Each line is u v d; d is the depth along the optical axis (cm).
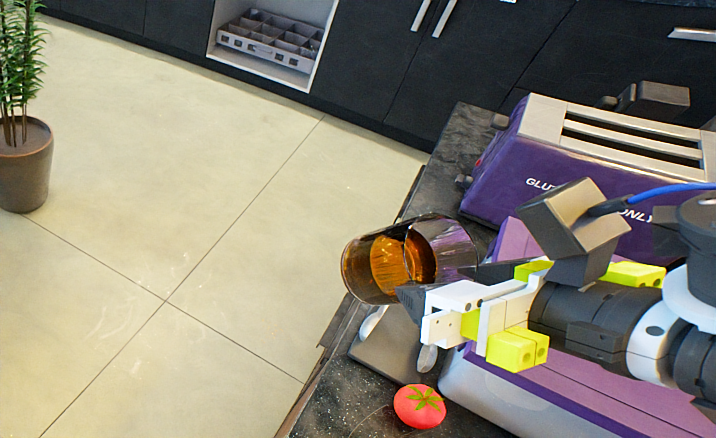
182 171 240.6
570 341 30.8
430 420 58.3
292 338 174.5
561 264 31.6
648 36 172.6
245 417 154.8
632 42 175.5
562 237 30.3
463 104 116.0
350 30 236.0
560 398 52.1
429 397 58.8
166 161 246.1
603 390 52.0
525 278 34.7
